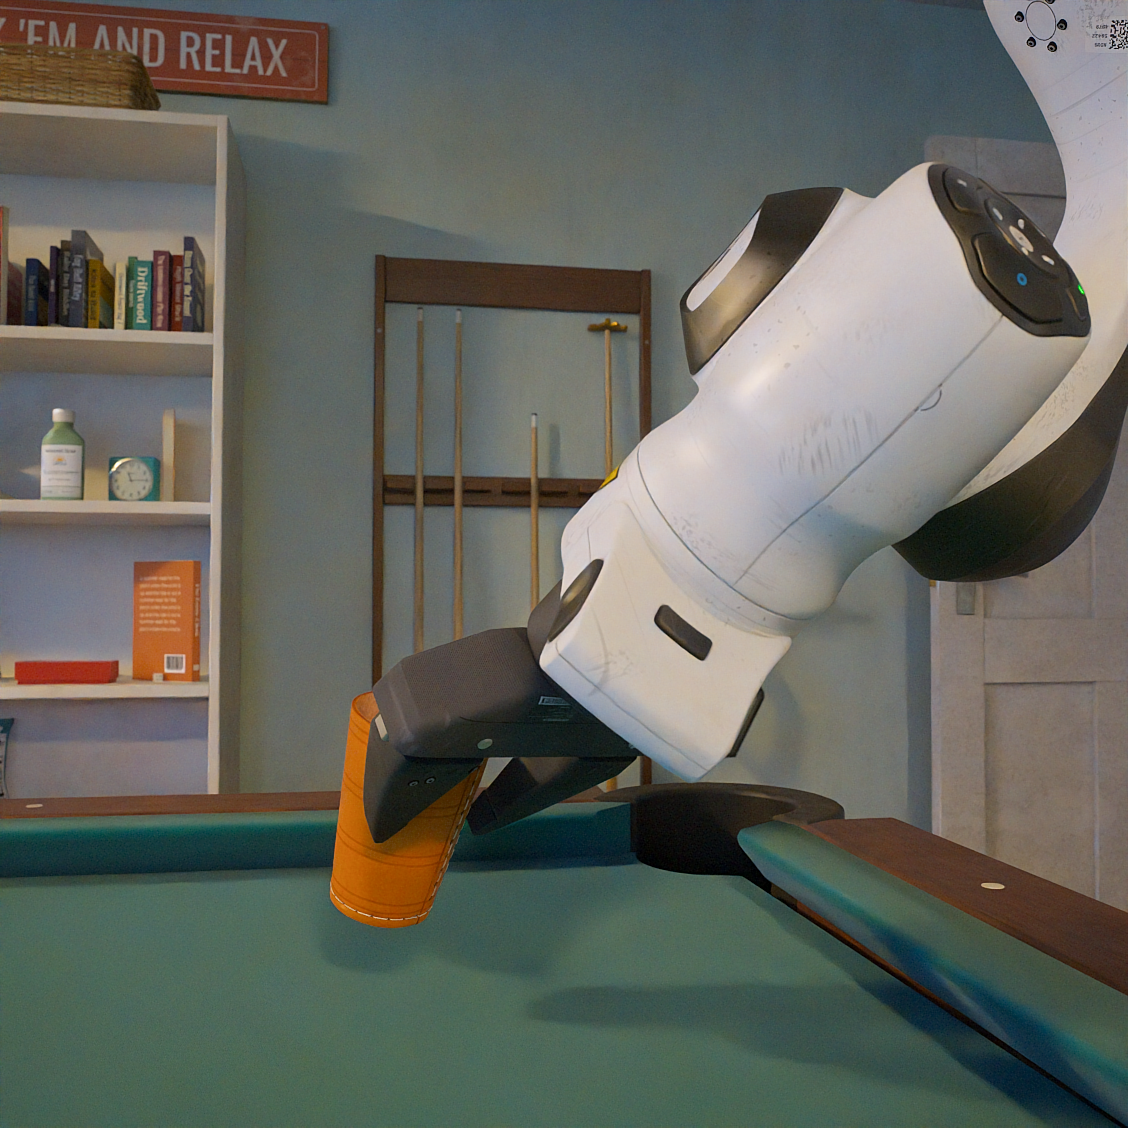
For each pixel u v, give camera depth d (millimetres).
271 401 2354
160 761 2282
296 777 2337
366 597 2376
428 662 397
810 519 334
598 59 2508
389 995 530
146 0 2335
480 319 2440
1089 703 2413
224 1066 446
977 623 2367
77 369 2241
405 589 2391
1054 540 415
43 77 2031
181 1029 485
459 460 2382
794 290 331
